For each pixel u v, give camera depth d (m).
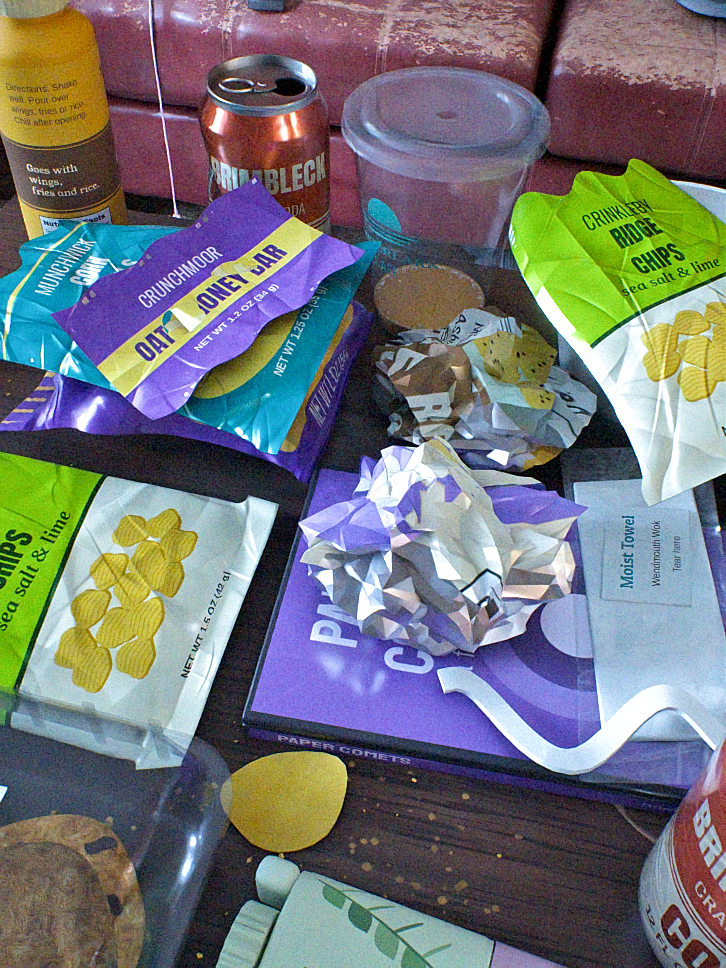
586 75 1.218
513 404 0.437
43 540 0.411
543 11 1.296
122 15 1.295
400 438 0.453
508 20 1.261
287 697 0.372
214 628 0.400
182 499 0.439
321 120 0.481
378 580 0.355
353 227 1.476
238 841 0.349
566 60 1.223
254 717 0.366
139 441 0.480
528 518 0.379
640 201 0.447
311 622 0.395
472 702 0.373
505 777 0.362
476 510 0.368
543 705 0.373
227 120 0.468
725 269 0.424
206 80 0.475
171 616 0.396
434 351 0.448
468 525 0.366
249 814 0.352
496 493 0.380
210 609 0.407
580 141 1.278
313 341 0.429
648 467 0.377
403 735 0.363
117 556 0.410
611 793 0.357
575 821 0.357
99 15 1.300
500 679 0.380
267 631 0.393
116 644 0.385
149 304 0.440
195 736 0.376
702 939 0.285
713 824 0.262
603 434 0.492
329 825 0.350
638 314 0.407
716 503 0.463
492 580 0.356
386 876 0.342
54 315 0.426
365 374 0.517
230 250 0.459
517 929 0.332
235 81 0.481
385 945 0.300
